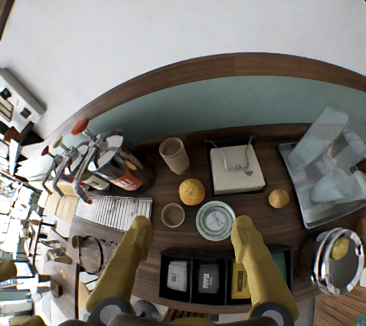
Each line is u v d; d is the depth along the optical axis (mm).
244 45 127
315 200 186
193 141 354
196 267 207
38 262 1122
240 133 307
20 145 235
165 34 126
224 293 141
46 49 87
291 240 170
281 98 201
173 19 103
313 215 172
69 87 186
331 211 150
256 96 215
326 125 205
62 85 175
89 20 78
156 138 367
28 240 628
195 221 270
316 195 190
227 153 294
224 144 316
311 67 108
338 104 140
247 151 279
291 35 80
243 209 250
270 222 212
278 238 186
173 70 183
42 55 93
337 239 78
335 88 113
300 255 138
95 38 111
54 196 1319
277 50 115
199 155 370
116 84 206
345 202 135
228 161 281
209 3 76
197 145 370
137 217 102
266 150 309
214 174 275
